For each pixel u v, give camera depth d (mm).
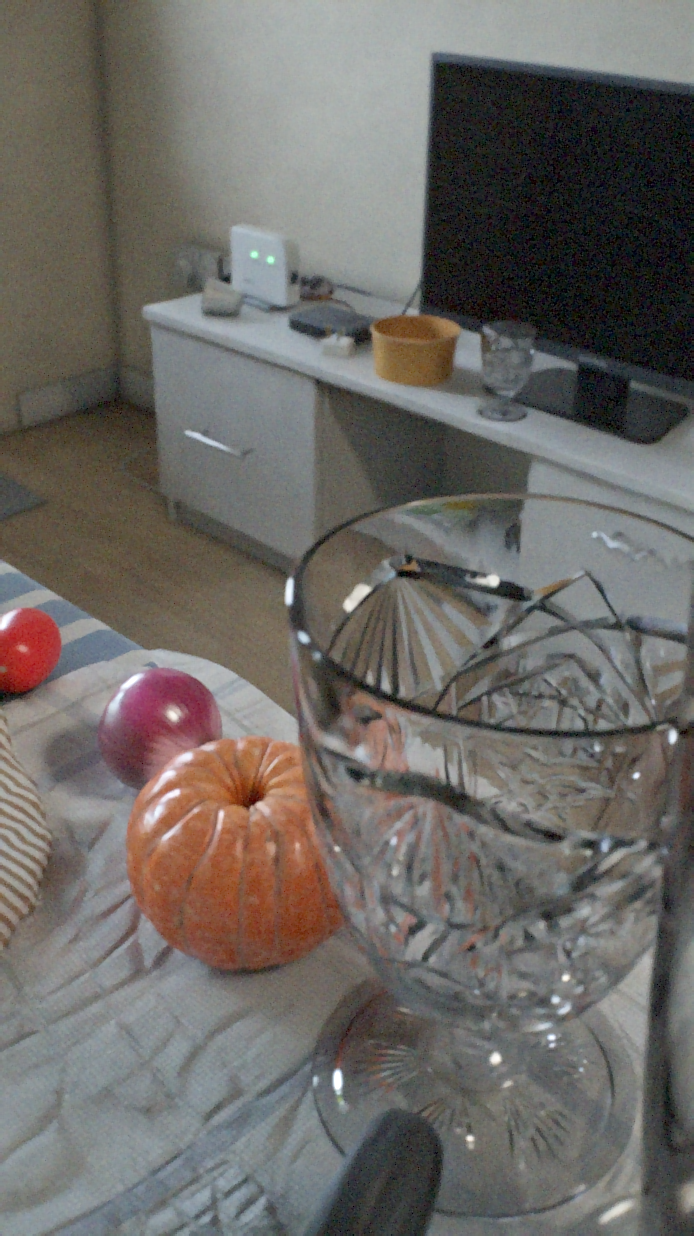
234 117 2559
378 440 2276
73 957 321
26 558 2438
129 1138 274
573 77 1740
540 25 1976
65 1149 270
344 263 2489
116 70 2774
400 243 2365
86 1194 261
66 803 376
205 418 2364
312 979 317
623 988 315
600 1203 261
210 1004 309
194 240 2795
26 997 309
